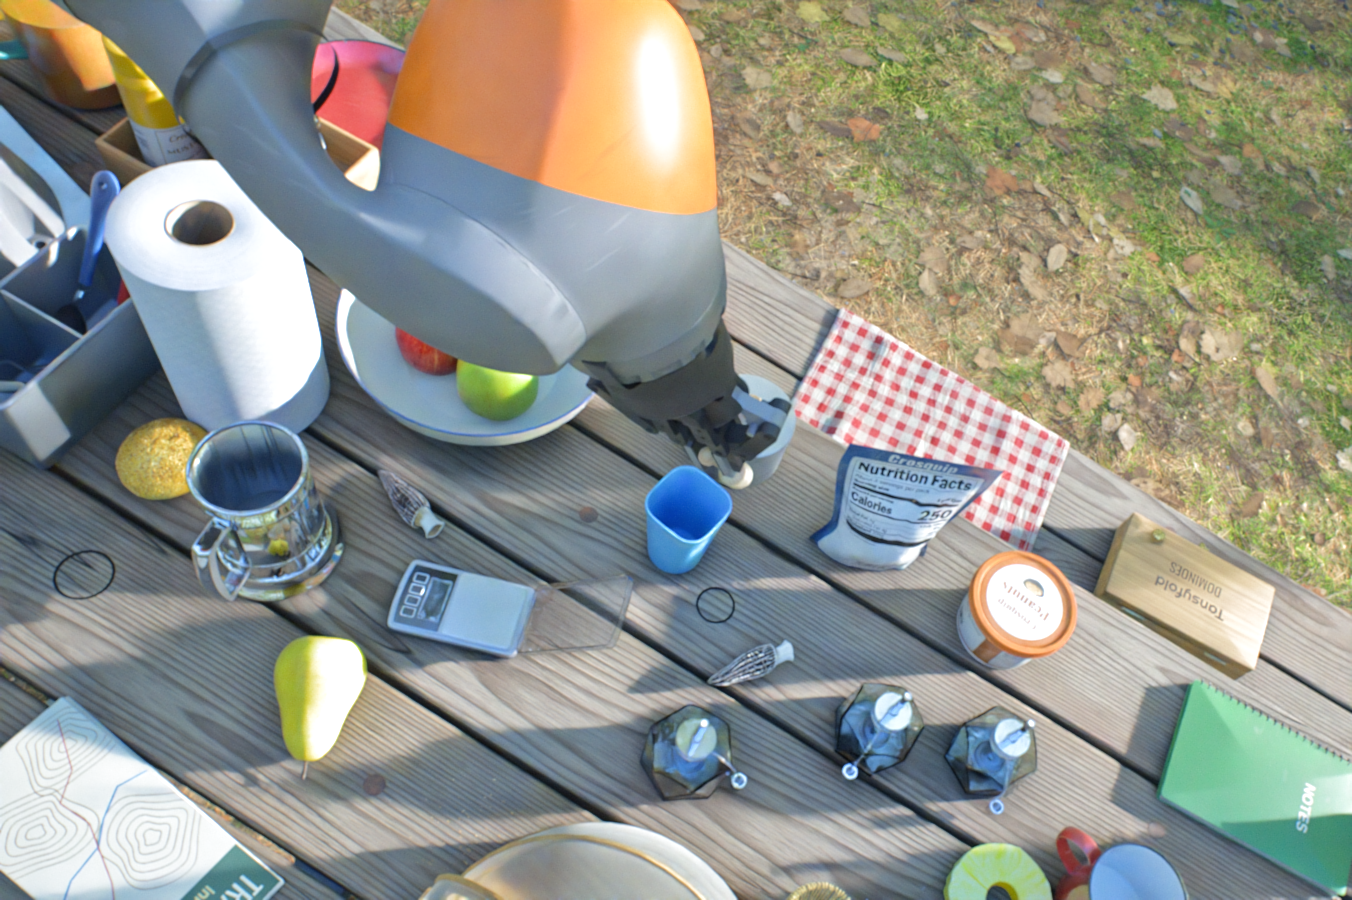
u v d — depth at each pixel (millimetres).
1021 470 1591
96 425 989
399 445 1050
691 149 466
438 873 883
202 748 886
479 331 447
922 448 1567
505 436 1008
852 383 1593
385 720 929
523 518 1045
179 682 905
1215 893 1029
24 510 941
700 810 955
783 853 954
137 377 1005
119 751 866
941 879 975
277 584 944
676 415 627
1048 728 1069
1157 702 1111
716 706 1002
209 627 931
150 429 966
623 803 942
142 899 823
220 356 895
